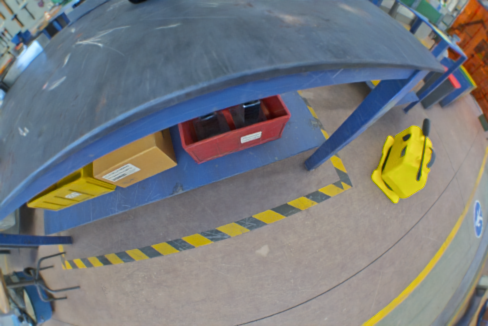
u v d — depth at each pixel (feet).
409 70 0.602
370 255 2.366
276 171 2.920
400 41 0.477
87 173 1.558
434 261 2.072
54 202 1.686
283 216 2.676
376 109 1.102
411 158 2.014
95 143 0.460
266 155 2.261
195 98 0.488
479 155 2.942
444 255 2.057
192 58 0.365
